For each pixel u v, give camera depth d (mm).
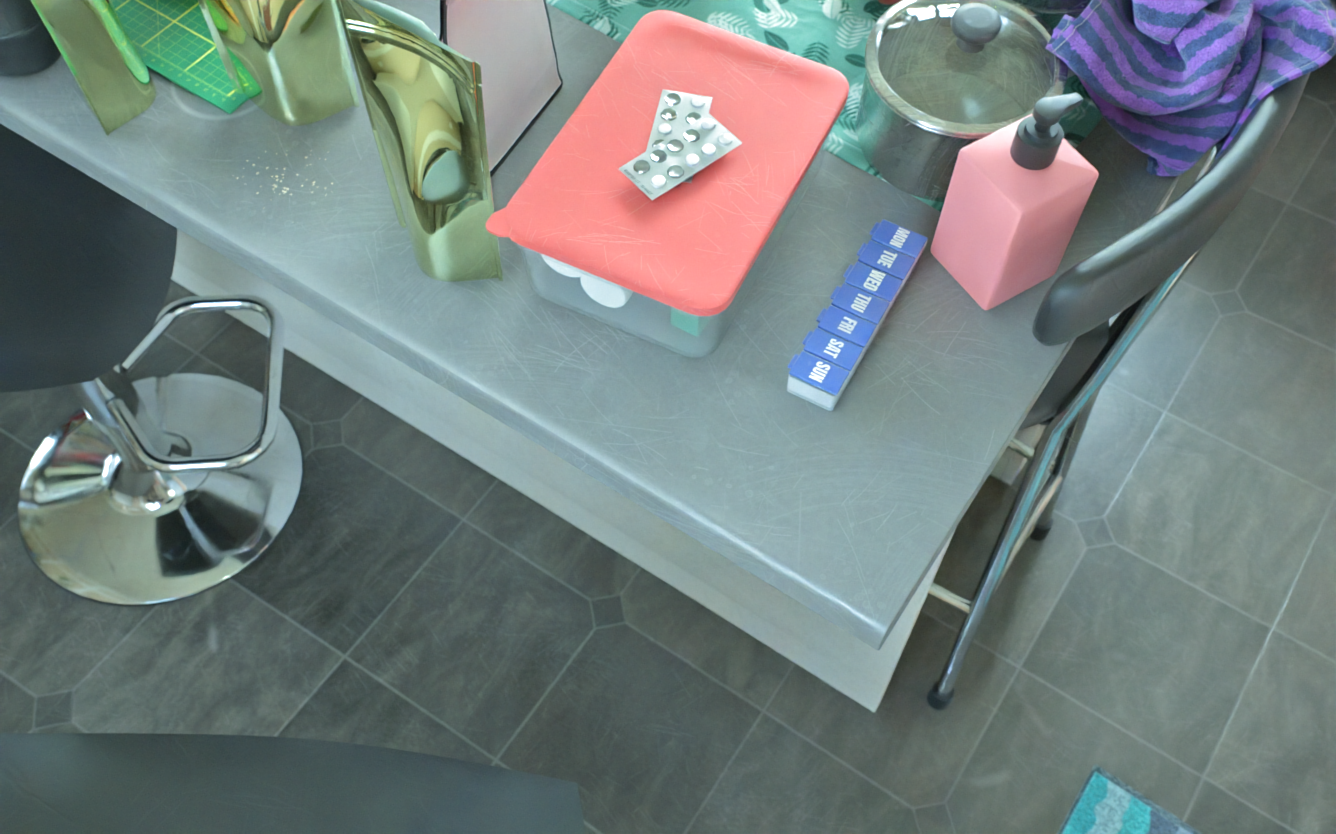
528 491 2011
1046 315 1034
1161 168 1186
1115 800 1809
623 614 1934
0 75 1212
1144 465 2094
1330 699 1903
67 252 1538
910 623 1597
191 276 2160
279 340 1836
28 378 1388
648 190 1043
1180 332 2233
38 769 1016
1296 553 2022
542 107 1212
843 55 1264
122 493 1954
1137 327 1251
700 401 1055
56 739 1042
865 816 1792
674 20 1151
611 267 1007
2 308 1477
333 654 1890
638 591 1953
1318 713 1892
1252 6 1129
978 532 2023
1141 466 2093
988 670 1906
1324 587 1994
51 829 997
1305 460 2108
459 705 1855
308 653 1890
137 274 1542
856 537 995
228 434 2039
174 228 1601
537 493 1995
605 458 1026
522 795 1010
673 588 1958
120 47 1147
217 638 1899
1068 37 1116
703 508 1004
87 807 1013
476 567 1967
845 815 1791
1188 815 1810
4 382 1380
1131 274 1028
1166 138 1159
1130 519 2043
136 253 1556
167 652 1887
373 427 2089
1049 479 1803
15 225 1548
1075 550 2012
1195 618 1960
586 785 1802
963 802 1806
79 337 1456
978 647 1924
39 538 1959
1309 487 2082
